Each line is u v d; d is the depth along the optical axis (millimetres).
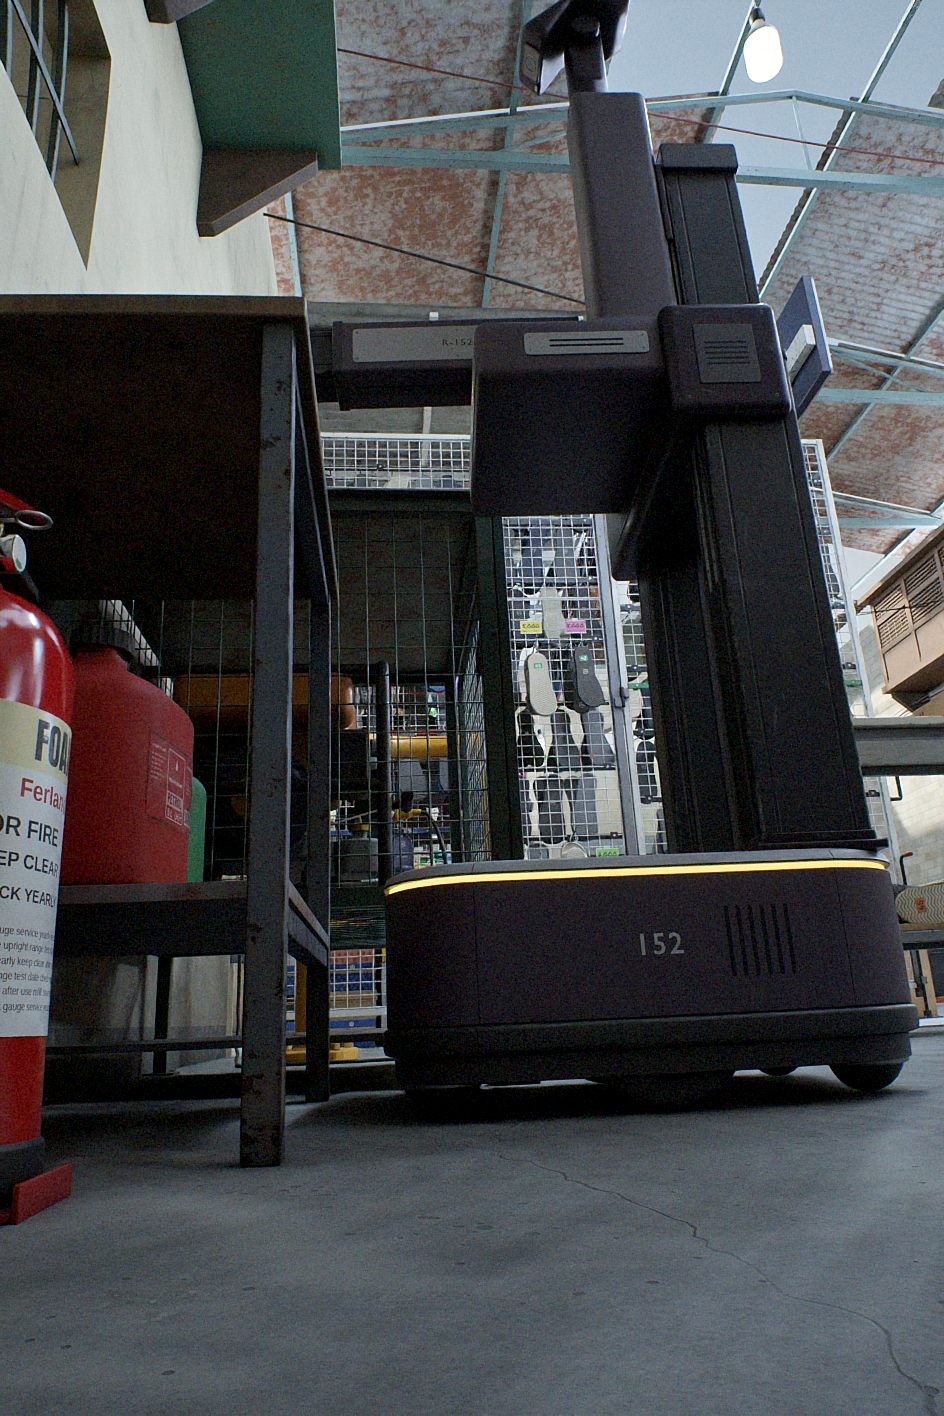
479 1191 541
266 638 799
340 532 1781
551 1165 622
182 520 1244
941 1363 252
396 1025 948
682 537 1431
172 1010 2491
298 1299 337
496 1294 334
